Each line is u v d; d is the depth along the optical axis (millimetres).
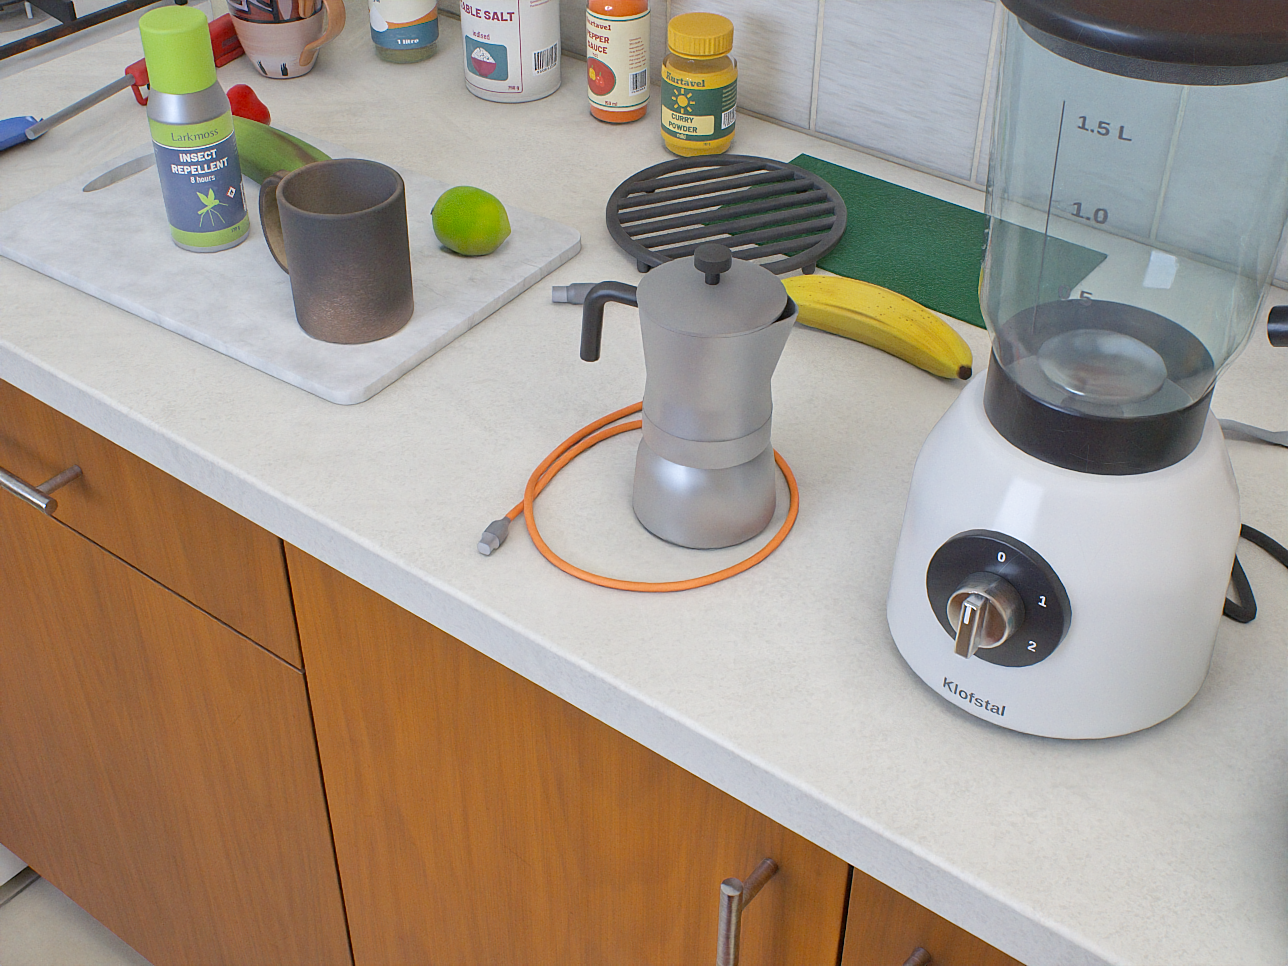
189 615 1172
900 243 1202
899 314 1069
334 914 1279
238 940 1443
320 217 1013
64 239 1182
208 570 1117
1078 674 773
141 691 1298
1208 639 799
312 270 1040
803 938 888
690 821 900
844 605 891
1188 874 747
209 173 1131
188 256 1164
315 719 1129
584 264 1180
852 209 1243
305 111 1379
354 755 1119
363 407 1036
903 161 1310
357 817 1165
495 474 982
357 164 1073
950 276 1165
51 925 1815
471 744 1010
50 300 1136
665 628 875
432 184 1253
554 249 1175
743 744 809
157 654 1242
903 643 838
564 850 1003
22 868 1836
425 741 1045
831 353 1089
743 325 841
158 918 1549
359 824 1169
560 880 1025
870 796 783
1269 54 594
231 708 1207
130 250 1170
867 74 1289
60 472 1187
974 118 1249
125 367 1071
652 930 985
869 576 910
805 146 1333
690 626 877
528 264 1158
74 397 1067
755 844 872
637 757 902
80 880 1641
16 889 1854
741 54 1356
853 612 886
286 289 1129
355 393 1034
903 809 776
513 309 1131
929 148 1288
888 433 1018
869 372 1072
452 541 932
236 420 1024
